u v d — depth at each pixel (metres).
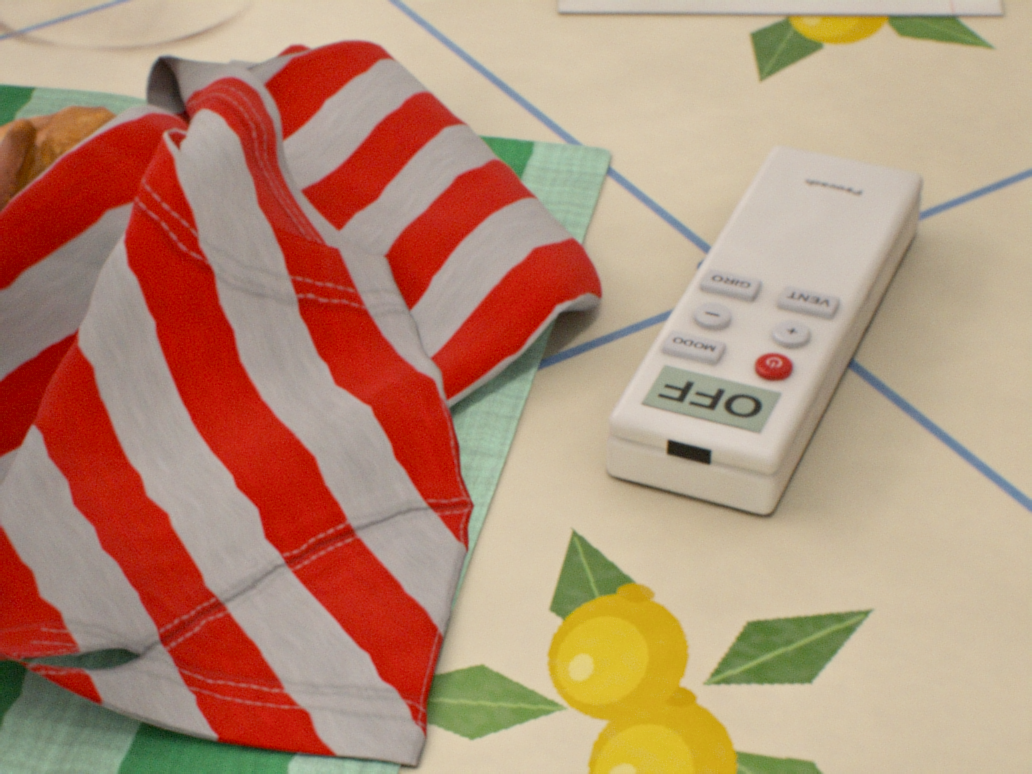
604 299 0.704
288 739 0.571
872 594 0.605
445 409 0.650
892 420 0.657
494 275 0.683
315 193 0.734
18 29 0.837
